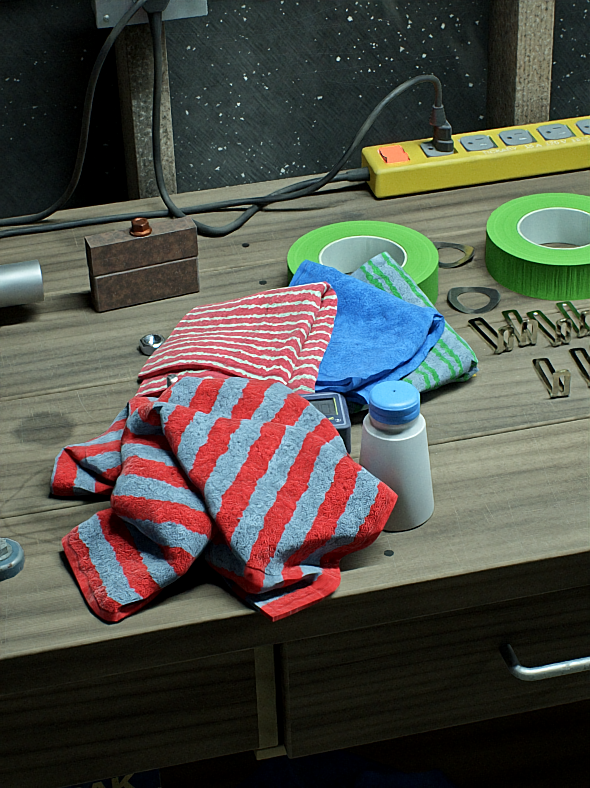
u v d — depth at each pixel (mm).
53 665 1338
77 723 1427
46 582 1390
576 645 1484
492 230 1736
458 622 1439
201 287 1740
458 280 1737
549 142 1891
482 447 1515
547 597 1447
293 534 1362
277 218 1847
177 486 1381
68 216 1864
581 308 1692
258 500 1367
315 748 1475
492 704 1497
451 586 1390
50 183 1983
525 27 1921
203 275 1759
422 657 1450
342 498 1378
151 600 1369
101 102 1947
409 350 1566
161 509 1365
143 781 1943
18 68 1903
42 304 1724
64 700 1411
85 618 1354
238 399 1443
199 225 1820
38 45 1895
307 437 1406
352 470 1386
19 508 1466
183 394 1443
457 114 2059
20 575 1397
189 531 1357
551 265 1682
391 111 2036
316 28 1961
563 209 1768
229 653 1426
